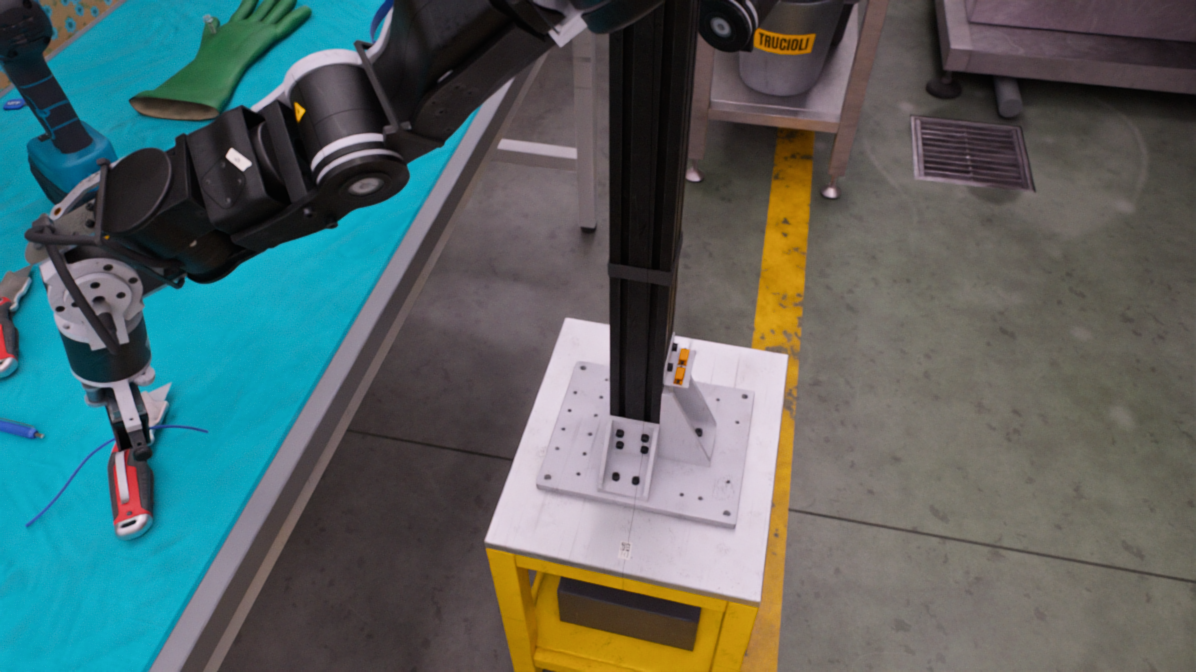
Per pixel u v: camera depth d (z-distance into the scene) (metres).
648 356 0.896
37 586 0.671
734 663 1.036
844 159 2.014
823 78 2.077
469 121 1.107
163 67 1.215
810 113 1.974
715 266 1.943
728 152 2.243
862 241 1.993
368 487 1.555
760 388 1.098
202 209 0.523
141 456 0.606
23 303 0.890
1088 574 1.414
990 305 1.844
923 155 2.235
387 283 0.902
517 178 2.182
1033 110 2.354
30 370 0.826
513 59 0.473
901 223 2.035
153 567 0.680
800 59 1.940
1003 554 1.442
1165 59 2.228
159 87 1.152
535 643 1.200
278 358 0.831
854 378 1.711
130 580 0.673
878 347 1.766
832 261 1.948
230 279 0.909
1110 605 1.377
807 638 1.349
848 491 1.532
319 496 1.544
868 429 1.625
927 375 1.713
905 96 2.412
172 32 1.286
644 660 1.181
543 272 1.940
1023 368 1.721
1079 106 2.364
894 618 1.369
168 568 0.680
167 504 0.720
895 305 1.849
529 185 2.161
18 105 1.147
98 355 0.602
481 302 1.877
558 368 1.127
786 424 1.635
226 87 1.147
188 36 1.276
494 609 1.391
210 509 0.716
